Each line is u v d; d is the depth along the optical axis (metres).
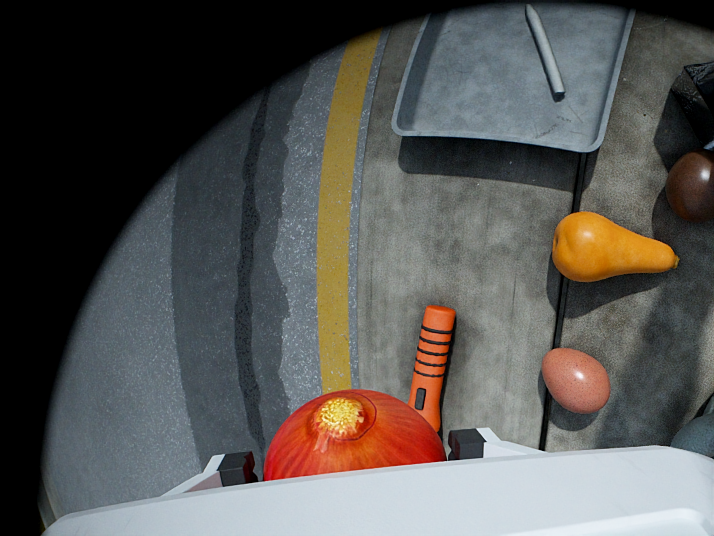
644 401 0.479
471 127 0.321
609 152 0.332
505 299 0.428
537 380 0.477
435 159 0.345
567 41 0.252
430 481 0.097
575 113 0.306
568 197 0.363
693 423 0.420
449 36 0.248
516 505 0.092
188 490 0.099
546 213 0.374
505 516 0.088
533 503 0.094
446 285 0.423
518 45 0.258
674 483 0.110
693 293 0.405
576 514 0.092
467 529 0.083
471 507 0.090
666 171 0.336
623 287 0.411
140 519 0.070
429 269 0.414
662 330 0.432
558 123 0.314
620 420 0.495
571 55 0.264
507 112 0.310
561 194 0.362
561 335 0.448
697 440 0.414
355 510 0.084
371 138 0.327
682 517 0.100
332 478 0.094
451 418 0.512
